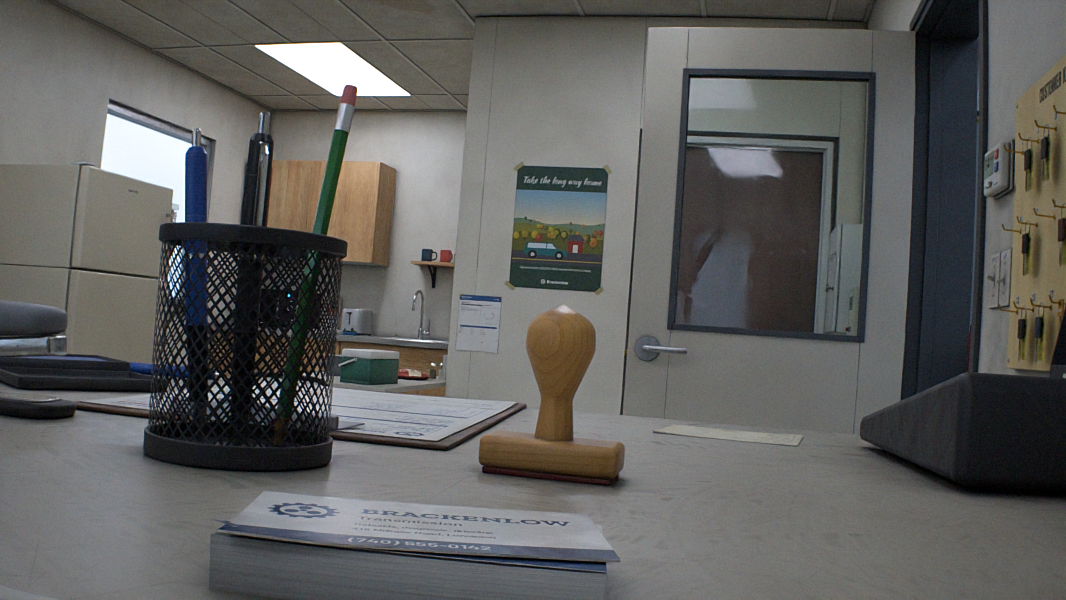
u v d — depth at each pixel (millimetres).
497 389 4541
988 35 1936
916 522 343
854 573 257
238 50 5512
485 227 4595
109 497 280
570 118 4525
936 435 455
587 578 195
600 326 4443
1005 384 421
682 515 335
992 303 1813
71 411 457
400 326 6812
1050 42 1495
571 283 4482
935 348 2831
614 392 4413
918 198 2863
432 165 6817
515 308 4541
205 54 5625
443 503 326
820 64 2919
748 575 250
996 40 1867
